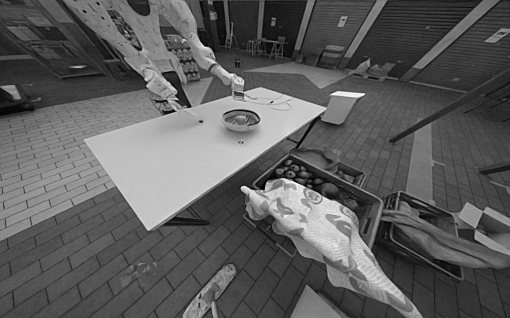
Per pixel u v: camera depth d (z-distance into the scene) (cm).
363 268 31.3
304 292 82.9
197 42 85.7
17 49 391.7
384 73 456.7
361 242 44.0
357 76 482.7
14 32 238.2
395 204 107.4
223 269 87.7
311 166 82.1
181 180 55.2
